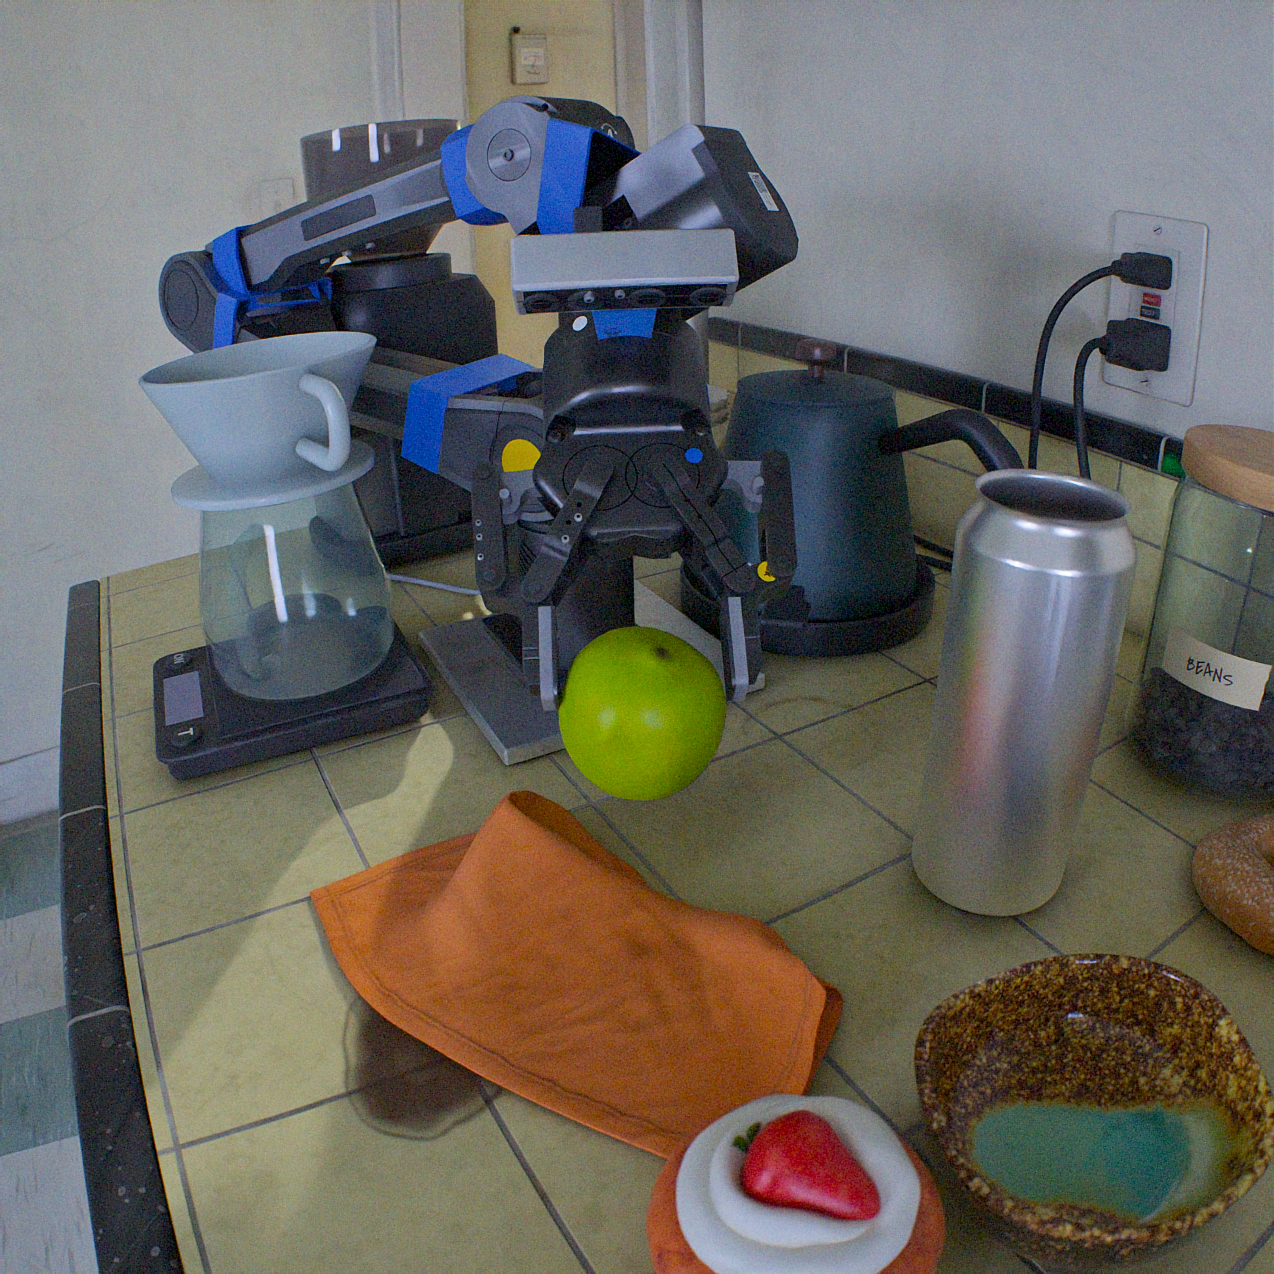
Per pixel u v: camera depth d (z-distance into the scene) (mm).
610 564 507
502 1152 277
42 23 1323
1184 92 434
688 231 360
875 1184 198
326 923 371
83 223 1534
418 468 681
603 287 359
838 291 765
